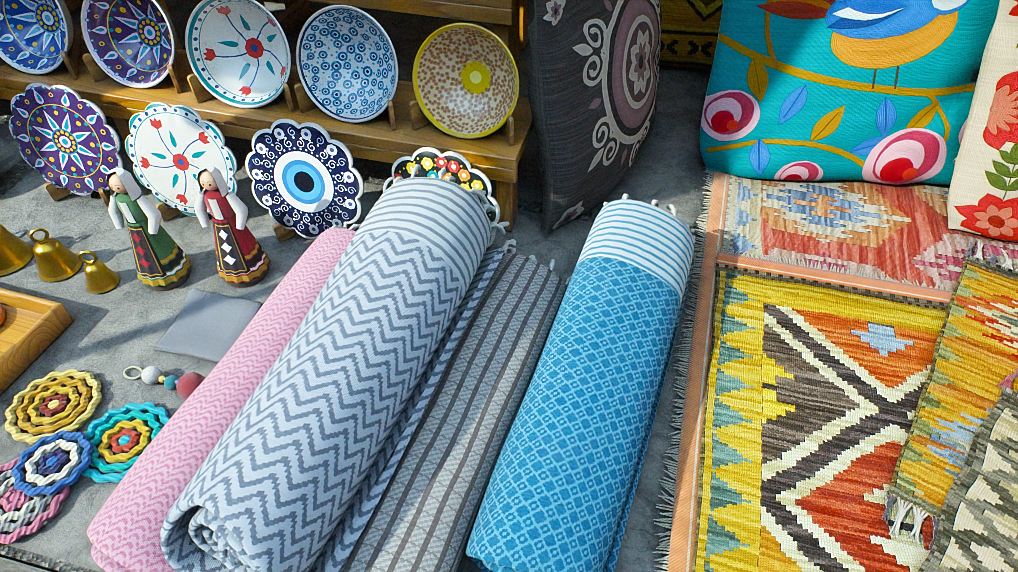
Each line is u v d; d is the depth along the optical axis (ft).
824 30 3.109
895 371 2.712
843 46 3.116
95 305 3.039
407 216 2.363
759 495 2.359
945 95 3.226
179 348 2.830
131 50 3.440
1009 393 2.591
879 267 3.125
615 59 3.032
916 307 2.940
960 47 3.099
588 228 3.361
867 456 2.458
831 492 2.365
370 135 3.101
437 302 2.260
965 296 2.941
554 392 2.282
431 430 2.214
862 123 3.259
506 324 2.531
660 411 2.639
